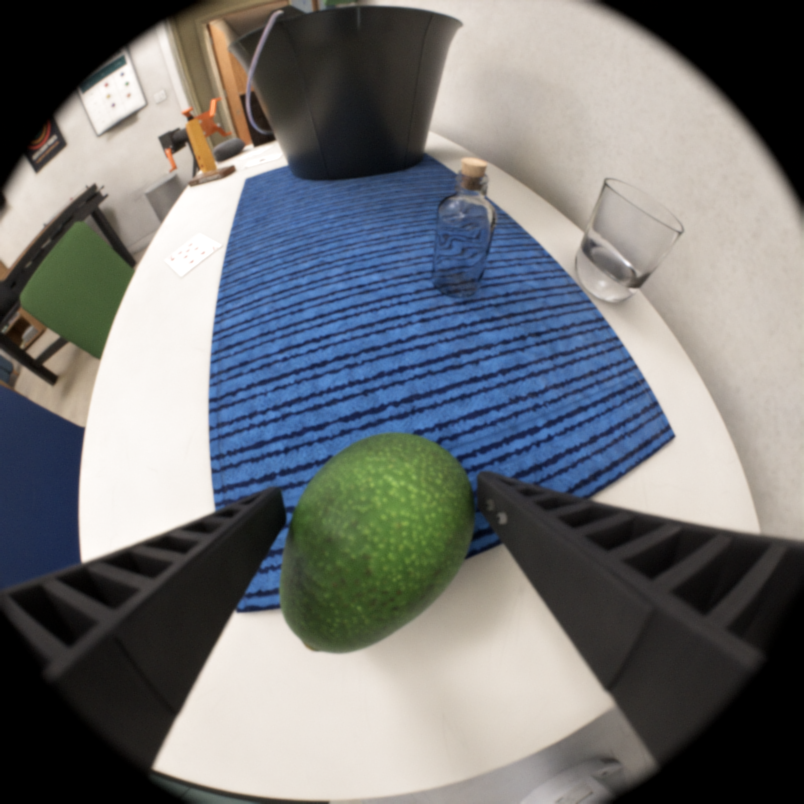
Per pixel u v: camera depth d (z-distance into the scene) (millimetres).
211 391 176
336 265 226
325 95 192
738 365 153
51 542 221
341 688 102
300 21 94
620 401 167
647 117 123
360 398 171
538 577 54
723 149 71
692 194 134
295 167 314
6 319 472
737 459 143
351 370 179
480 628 117
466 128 424
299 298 210
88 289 412
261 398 172
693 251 166
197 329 208
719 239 129
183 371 189
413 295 207
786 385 97
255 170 397
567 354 184
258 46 109
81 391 1065
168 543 51
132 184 1192
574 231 271
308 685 102
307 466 153
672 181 147
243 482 149
